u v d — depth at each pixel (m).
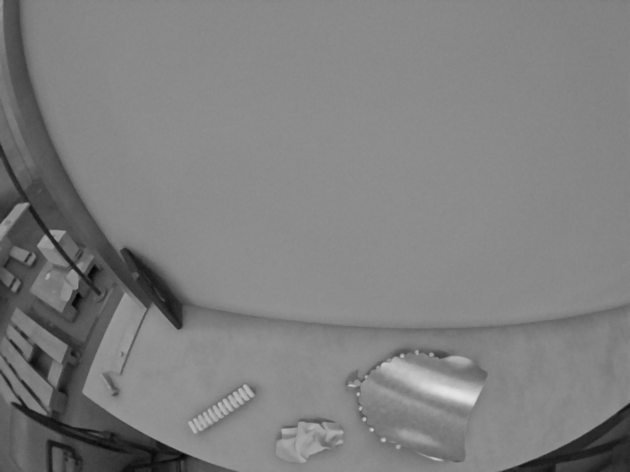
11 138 2.542
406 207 0.225
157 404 0.311
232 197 0.243
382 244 0.263
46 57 0.118
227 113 0.181
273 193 0.234
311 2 0.118
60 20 0.093
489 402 0.288
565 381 0.266
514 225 0.218
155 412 0.300
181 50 0.142
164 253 0.333
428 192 0.210
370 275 0.303
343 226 0.252
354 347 0.387
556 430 0.209
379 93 0.158
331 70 0.151
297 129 0.186
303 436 0.278
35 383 0.732
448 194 0.208
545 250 0.234
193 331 0.412
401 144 0.183
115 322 0.415
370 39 0.132
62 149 0.211
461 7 0.101
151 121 0.187
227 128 0.190
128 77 0.155
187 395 0.329
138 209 0.273
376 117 0.171
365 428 0.295
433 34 0.121
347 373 0.357
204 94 0.169
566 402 0.237
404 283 0.307
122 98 0.169
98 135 0.198
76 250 1.476
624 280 0.246
